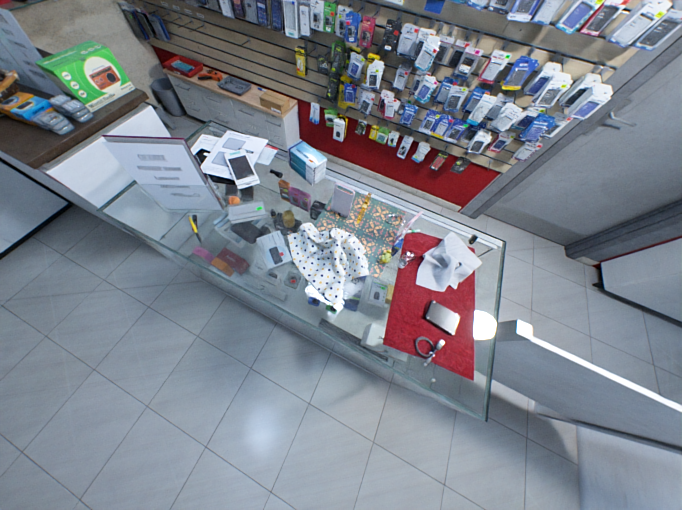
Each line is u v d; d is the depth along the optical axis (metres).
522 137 1.268
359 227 0.853
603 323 1.737
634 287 1.645
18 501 1.114
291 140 2.175
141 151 0.594
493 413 1.416
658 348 1.675
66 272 1.651
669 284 1.506
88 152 1.014
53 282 1.612
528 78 1.197
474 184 1.849
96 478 1.169
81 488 1.149
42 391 1.321
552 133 1.267
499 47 1.154
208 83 1.994
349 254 0.759
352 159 2.222
